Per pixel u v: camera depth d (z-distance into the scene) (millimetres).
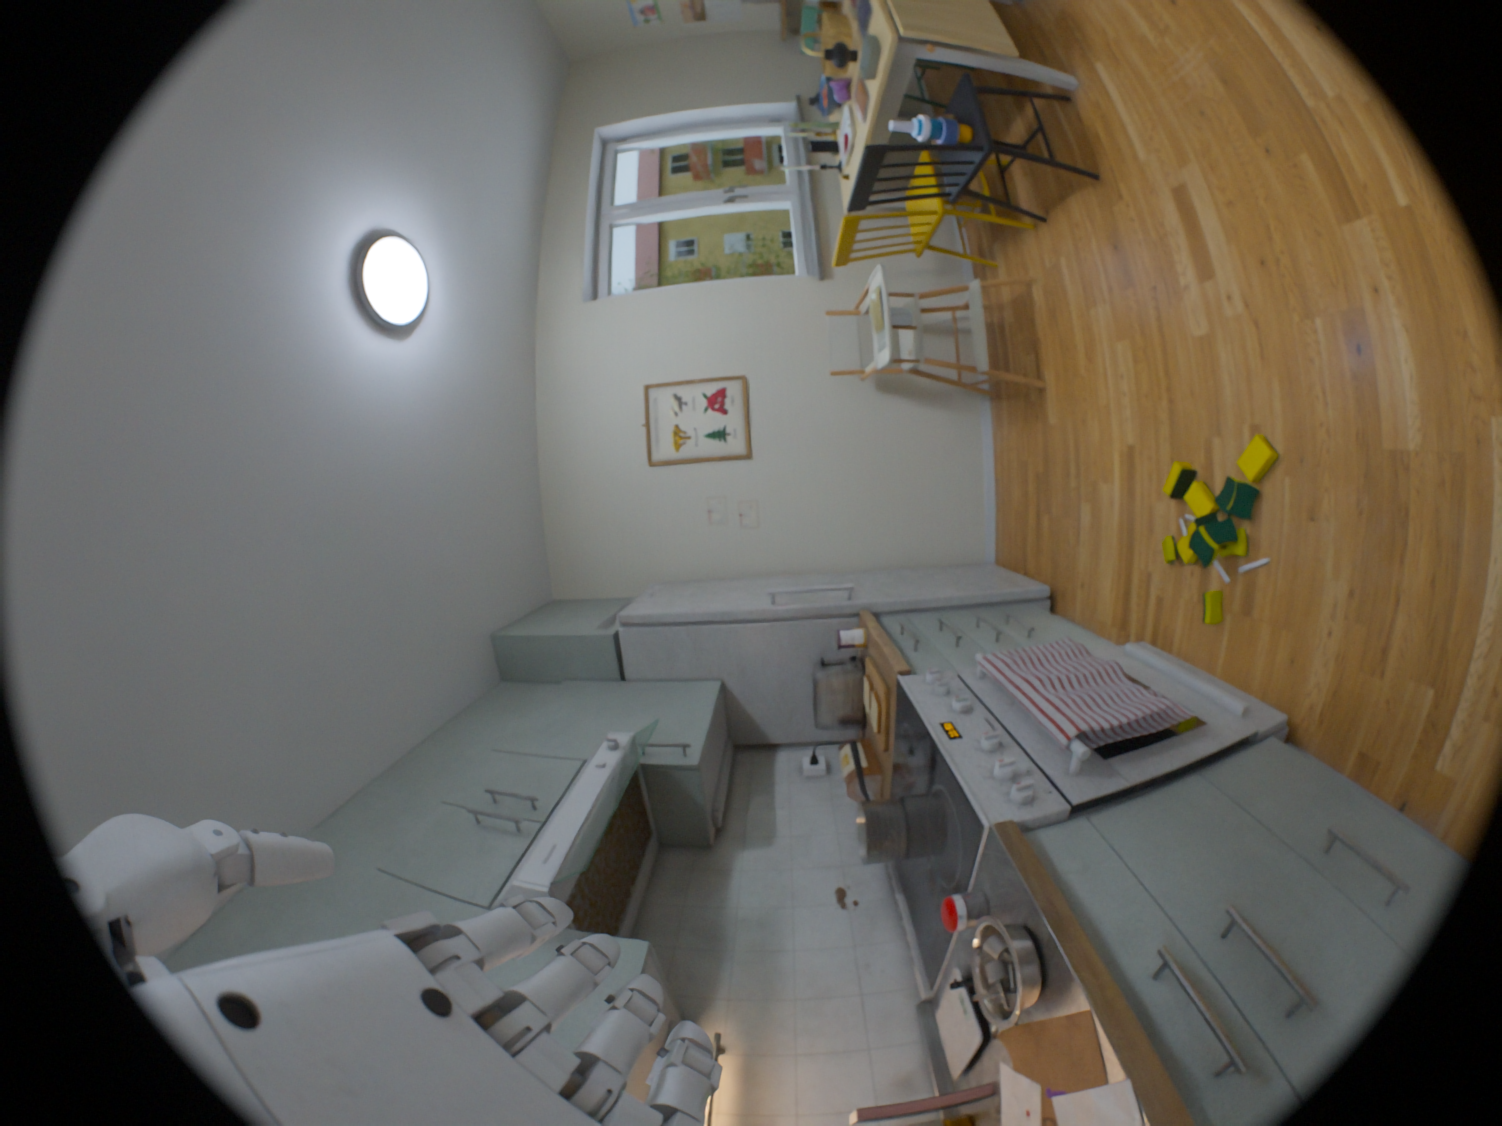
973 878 563
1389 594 295
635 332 2197
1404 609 253
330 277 799
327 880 543
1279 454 587
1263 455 614
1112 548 1317
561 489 2336
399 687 1189
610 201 2204
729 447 2277
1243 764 484
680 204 2206
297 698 761
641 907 983
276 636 723
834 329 1990
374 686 1074
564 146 1988
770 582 2177
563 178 2033
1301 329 436
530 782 1069
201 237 308
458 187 1282
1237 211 480
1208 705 666
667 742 1316
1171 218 708
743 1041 581
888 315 1460
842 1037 576
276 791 606
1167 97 474
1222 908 258
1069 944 300
